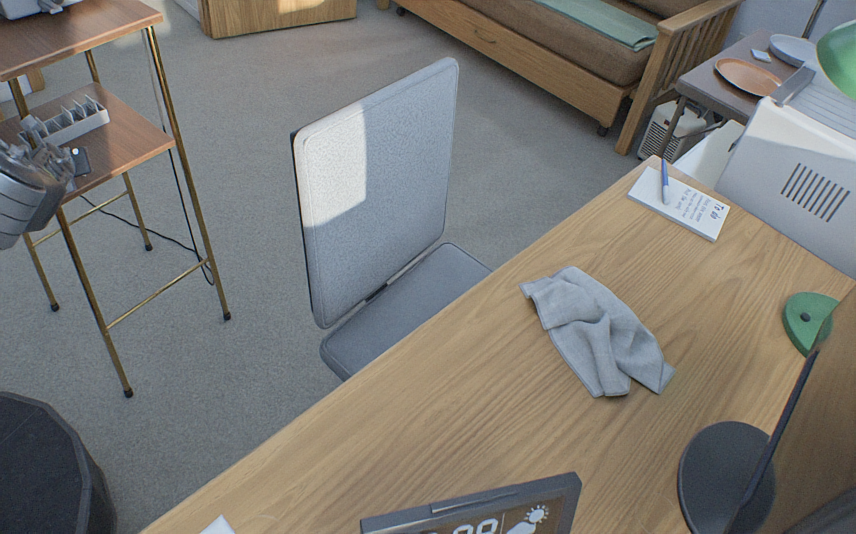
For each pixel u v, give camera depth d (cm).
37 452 110.4
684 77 157.9
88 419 143.3
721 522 62.7
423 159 112.9
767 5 259.5
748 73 163.8
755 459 68.5
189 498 60.2
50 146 84.0
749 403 76.5
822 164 97.2
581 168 248.4
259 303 176.4
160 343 162.3
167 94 119.9
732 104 149.7
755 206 109.9
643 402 75.0
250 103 257.8
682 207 105.5
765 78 163.0
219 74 273.2
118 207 200.4
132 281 177.3
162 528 57.6
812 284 95.3
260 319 172.1
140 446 140.2
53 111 131.5
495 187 232.3
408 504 62.3
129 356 158.1
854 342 51.7
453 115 116.2
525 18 266.8
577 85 260.1
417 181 114.7
